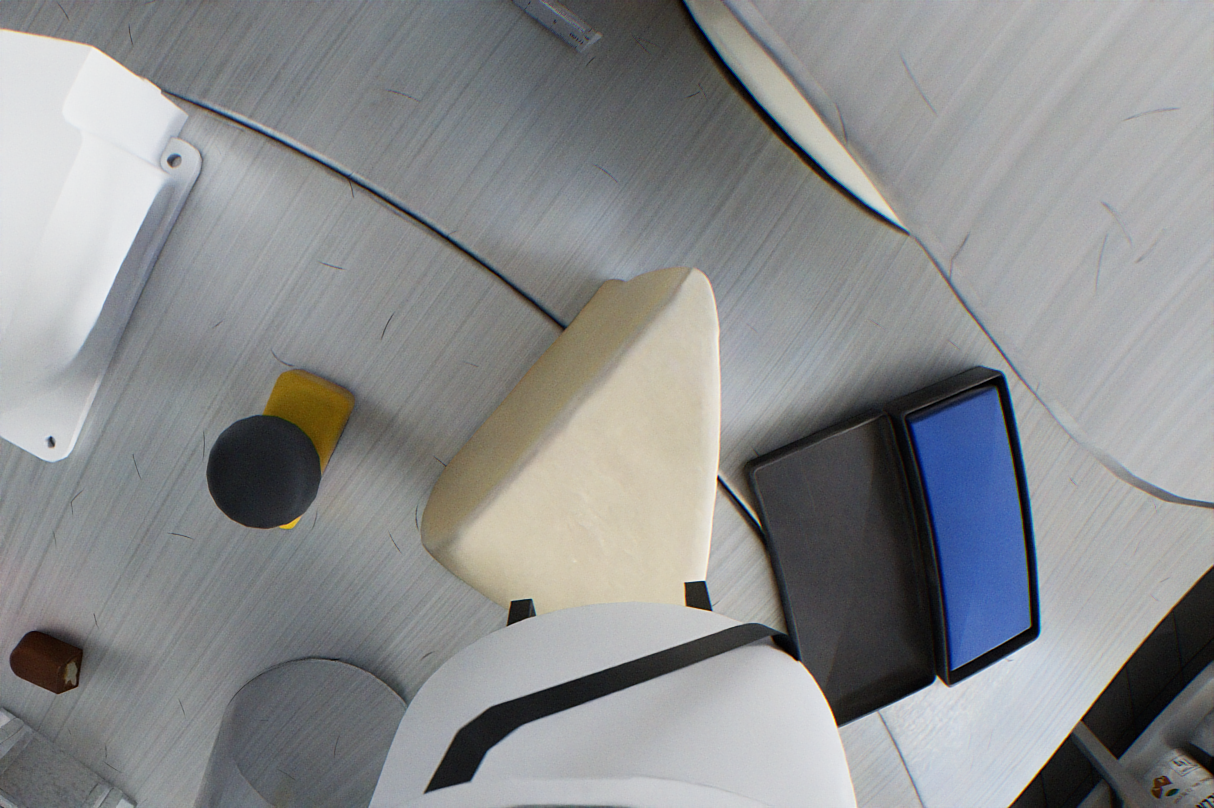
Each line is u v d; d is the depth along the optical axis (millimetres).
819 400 126
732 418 148
